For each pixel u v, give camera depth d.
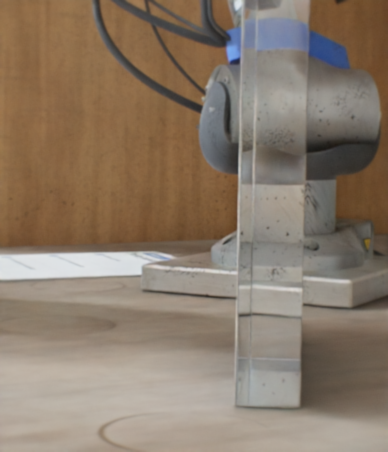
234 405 0.483
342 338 0.641
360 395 0.505
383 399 0.498
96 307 0.736
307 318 0.706
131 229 1.196
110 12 1.166
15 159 1.133
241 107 0.471
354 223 0.853
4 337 0.628
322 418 0.464
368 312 0.733
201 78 1.219
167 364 0.564
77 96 1.157
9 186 1.132
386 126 1.334
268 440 0.430
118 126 1.180
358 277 0.756
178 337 0.636
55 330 0.651
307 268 0.787
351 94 0.812
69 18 1.147
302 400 0.494
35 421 0.452
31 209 1.144
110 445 0.420
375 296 0.781
